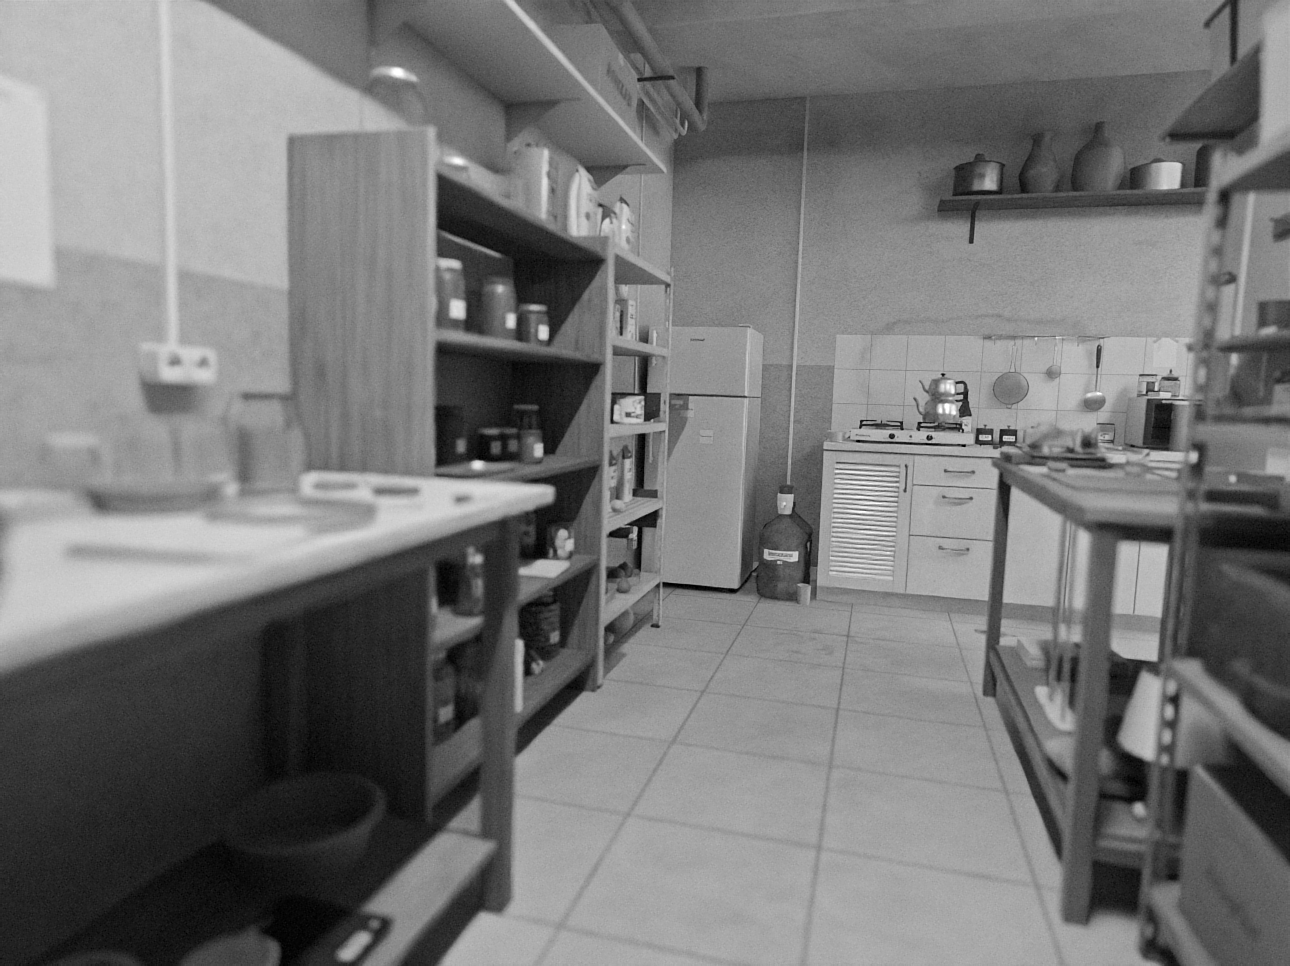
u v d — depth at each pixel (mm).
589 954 1622
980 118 4600
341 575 1163
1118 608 4094
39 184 1318
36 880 1385
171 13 1539
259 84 1759
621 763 2461
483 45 2390
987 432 4588
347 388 1854
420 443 1817
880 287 4817
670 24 3461
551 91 2735
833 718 2864
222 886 1542
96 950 1357
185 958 1343
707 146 5014
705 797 2270
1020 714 2457
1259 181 1453
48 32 1322
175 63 1554
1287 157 1314
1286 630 1264
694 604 4371
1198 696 1464
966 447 4264
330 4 1961
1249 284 2589
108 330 1451
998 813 2236
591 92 2740
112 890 1527
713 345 4491
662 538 3868
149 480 1288
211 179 1649
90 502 1205
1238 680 1409
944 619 4232
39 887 1391
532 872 1891
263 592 1016
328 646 1927
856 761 2528
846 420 4933
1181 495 1592
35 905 1386
